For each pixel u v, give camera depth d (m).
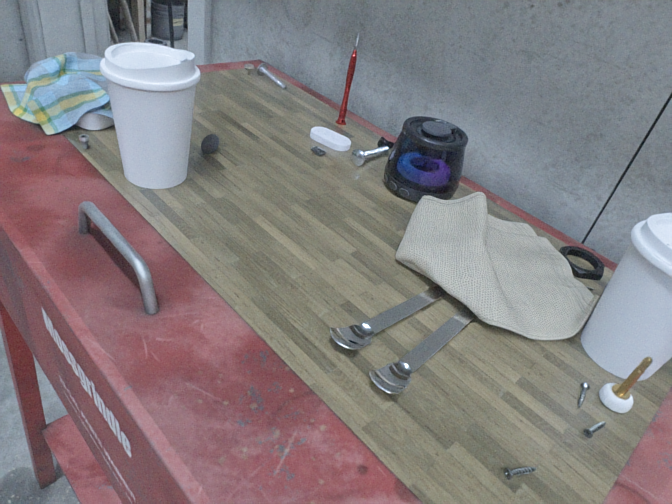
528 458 0.340
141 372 0.339
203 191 0.524
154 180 0.503
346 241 0.500
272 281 0.433
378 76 0.736
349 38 0.752
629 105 0.518
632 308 0.385
